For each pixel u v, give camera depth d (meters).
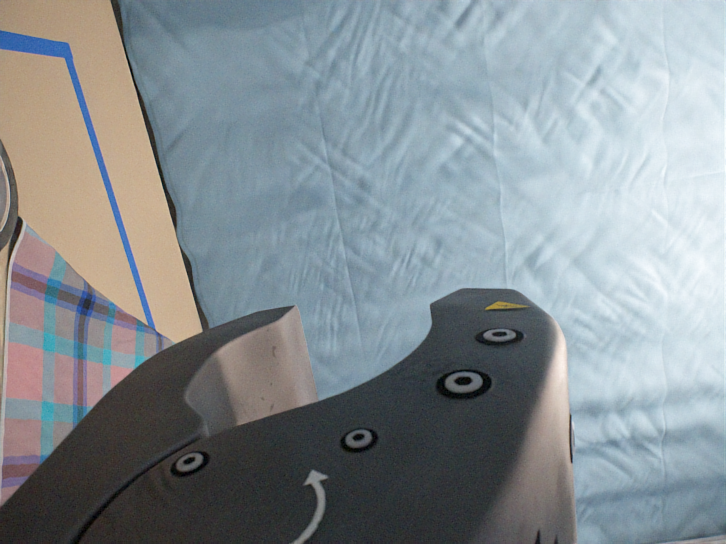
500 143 0.855
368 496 0.061
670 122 0.846
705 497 1.063
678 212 0.871
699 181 0.868
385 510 0.059
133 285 0.700
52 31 0.605
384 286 0.922
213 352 0.110
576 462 1.038
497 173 0.858
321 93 0.827
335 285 0.916
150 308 0.738
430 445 0.068
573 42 0.809
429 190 0.860
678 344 0.963
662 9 0.797
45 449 0.483
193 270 0.917
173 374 0.101
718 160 0.855
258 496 0.064
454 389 0.079
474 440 0.068
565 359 0.089
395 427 0.073
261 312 0.152
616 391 0.971
